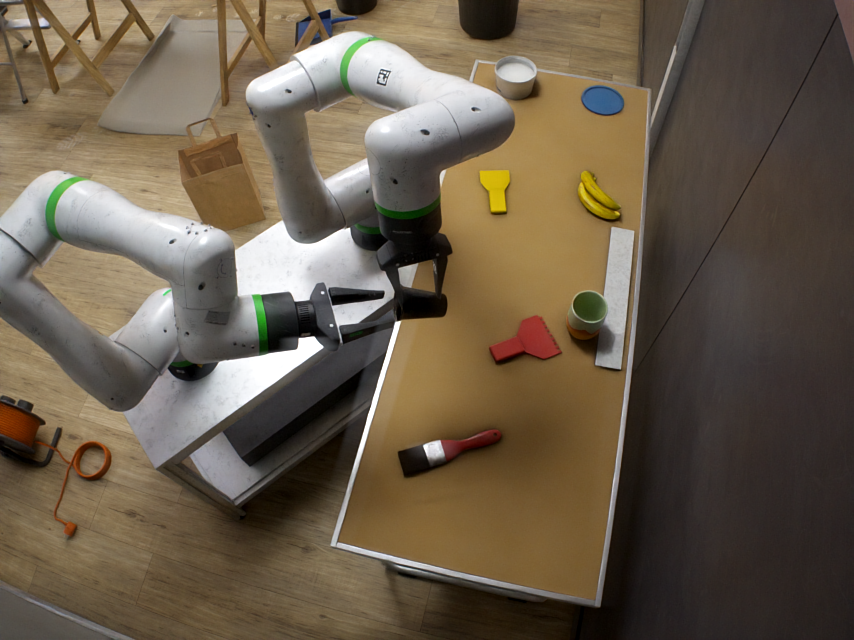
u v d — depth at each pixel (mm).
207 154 2461
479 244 1590
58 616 1807
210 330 955
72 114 3050
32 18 2653
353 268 1708
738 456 917
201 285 916
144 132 2934
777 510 738
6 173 2881
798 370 766
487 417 1380
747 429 904
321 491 2112
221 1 2412
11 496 2113
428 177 898
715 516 954
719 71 1416
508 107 912
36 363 2369
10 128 3043
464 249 1584
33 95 3159
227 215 2552
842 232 698
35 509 2091
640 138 1748
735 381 1000
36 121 3050
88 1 3086
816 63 825
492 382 1417
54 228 1034
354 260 1720
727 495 925
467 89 910
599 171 1692
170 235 912
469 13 3033
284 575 1984
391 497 1305
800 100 881
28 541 2035
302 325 1039
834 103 754
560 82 1862
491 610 1917
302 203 1412
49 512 2086
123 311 2467
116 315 2459
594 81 1863
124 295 2502
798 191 856
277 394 2011
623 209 1630
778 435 788
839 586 547
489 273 1549
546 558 1236
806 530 649
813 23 843
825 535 603
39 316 1098
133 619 1916
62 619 1781
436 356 1451
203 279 909
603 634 1496
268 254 1739
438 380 1424
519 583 1215
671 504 1212
